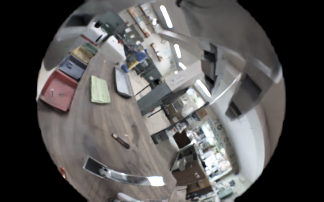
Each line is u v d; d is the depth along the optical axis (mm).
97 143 159
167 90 1744
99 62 383
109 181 80
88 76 249
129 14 1505
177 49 3705
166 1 818
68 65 109
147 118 2518
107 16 1009
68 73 101
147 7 1333
